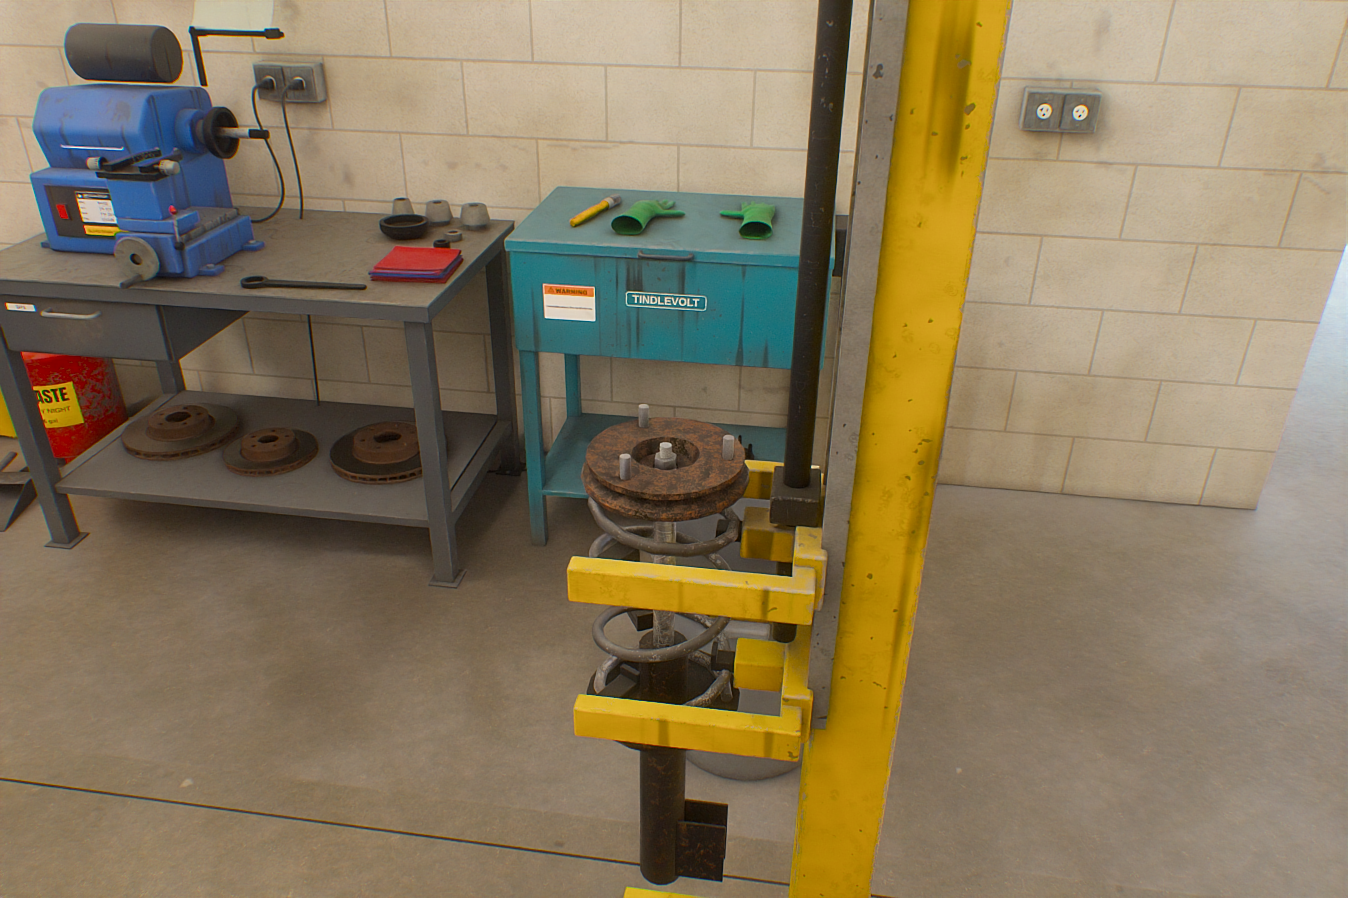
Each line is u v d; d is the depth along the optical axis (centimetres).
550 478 281.1
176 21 283.8
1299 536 293.0
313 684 233.4
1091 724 224.7
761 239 242.5
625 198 274.5
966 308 289.0
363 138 291.7
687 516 87.5
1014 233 277.1
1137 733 222.4
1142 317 282.8
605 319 247.3
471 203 280.8
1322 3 240.9
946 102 70.6
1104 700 231.6
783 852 193.5
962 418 305.3
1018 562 279.8
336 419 310.4
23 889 184.5
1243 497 303.9
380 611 257.5
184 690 231.2
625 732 95.4
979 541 288.8
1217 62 250.1
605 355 252.0
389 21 275.1
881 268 76.9
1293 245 267.8
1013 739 220.4
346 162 295.9
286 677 235.4
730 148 277.6
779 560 94.5
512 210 295.3
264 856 191.4
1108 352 288.9
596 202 270.6
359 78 283.7
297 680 234.5
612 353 251.4
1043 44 254.0
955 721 225.1
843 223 267.5
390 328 319.8
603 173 286.2
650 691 104.1
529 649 245.1
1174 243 272.0
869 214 73.9
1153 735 221.9
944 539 289.5
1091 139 262.8
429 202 281.3
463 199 296.0
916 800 205.1
